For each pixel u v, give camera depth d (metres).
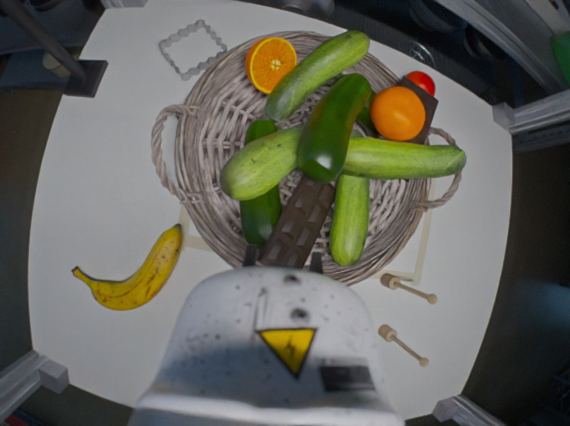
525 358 1.438
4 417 0.120
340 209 0.289
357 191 0.286
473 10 0.267
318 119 0.218
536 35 0.288
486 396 1.340
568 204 1.570
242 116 0.313
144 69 0.295
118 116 0.289
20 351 0.824
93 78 0.270
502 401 1.400
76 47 0.737
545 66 0.281
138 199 0.294
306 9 0.546
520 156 1.381
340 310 0.074
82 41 0.511
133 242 0.292
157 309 0.295
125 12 0.286
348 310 0.075
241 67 0.298
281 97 0.276
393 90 0.258
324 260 0.321
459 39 0.695
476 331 0.382
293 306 0.070
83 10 0.484
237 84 0.310
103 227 0.285
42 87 0.811
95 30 0.278
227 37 0.314
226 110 0.304
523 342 1.413
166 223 0.299
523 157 1.390
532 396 1.546
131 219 0.292
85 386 0.268
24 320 0.847
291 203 0.263
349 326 0.070
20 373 0.189
